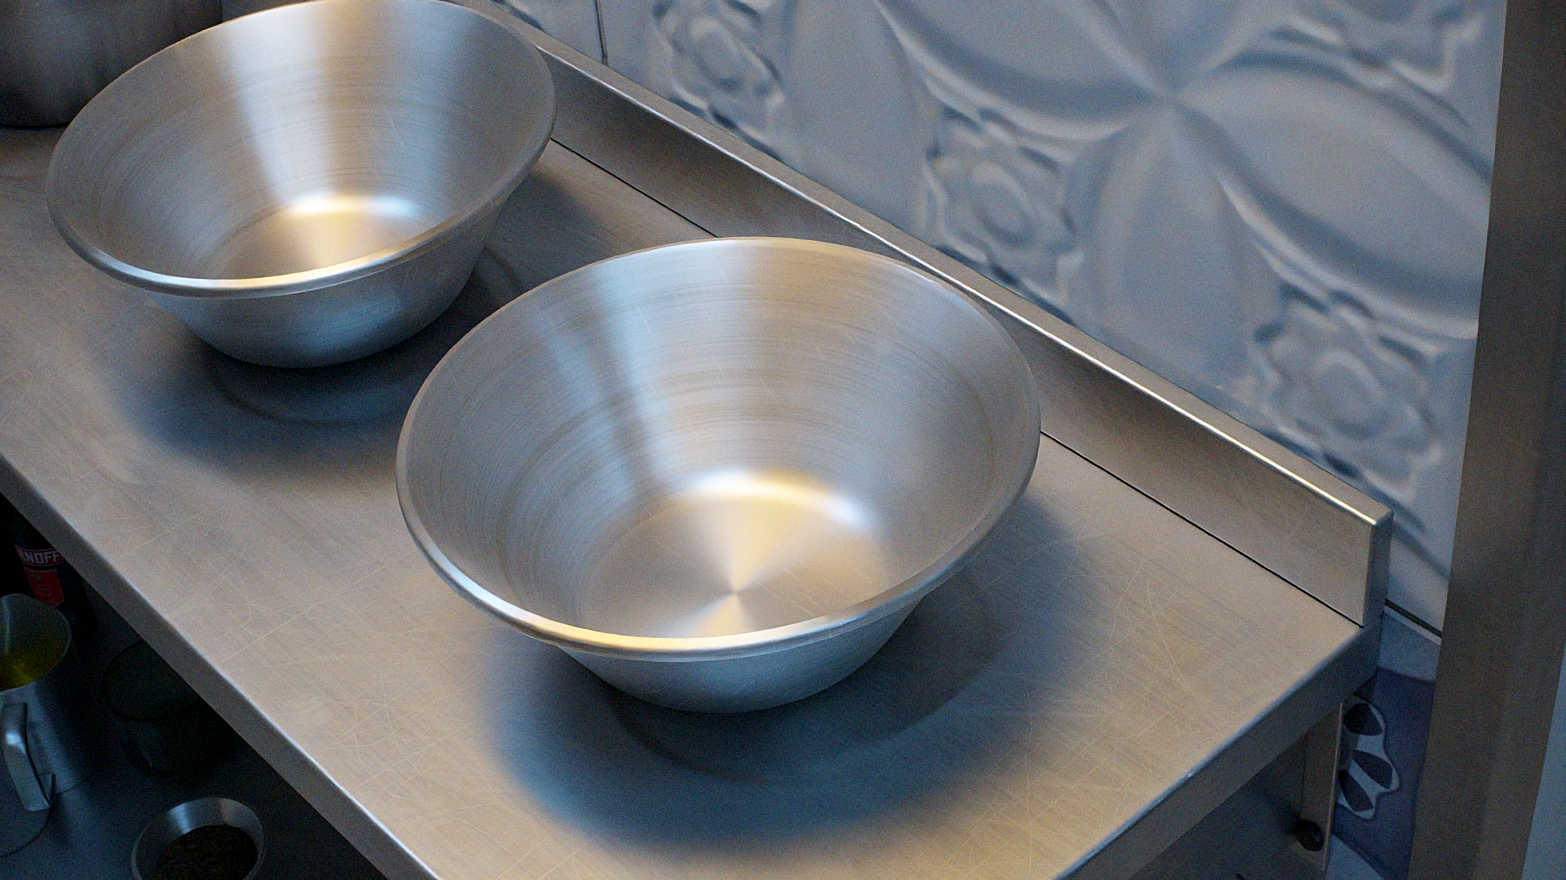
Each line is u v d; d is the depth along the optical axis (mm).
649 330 866
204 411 938
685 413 873
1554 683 801
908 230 919
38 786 1618
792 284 863
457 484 807
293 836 1644
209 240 1007
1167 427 832
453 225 887
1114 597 824
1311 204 748
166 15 1102
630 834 761
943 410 832
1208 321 812
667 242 998
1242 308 796
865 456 858
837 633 720
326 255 1005
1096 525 851
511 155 967
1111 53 786
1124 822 749
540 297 851
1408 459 768
